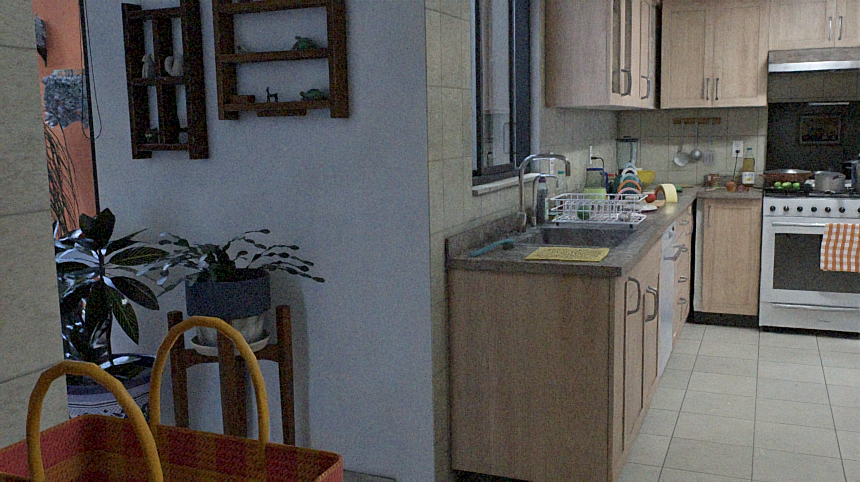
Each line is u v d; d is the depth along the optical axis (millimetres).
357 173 2781
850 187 5165
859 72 5267
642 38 4793
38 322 1253
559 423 2775
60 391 1298
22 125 1214
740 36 5232
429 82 2649
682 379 4236
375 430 2898
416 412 2820
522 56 3903
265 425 899
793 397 3929
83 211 5525
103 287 2903
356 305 2856
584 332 2695
